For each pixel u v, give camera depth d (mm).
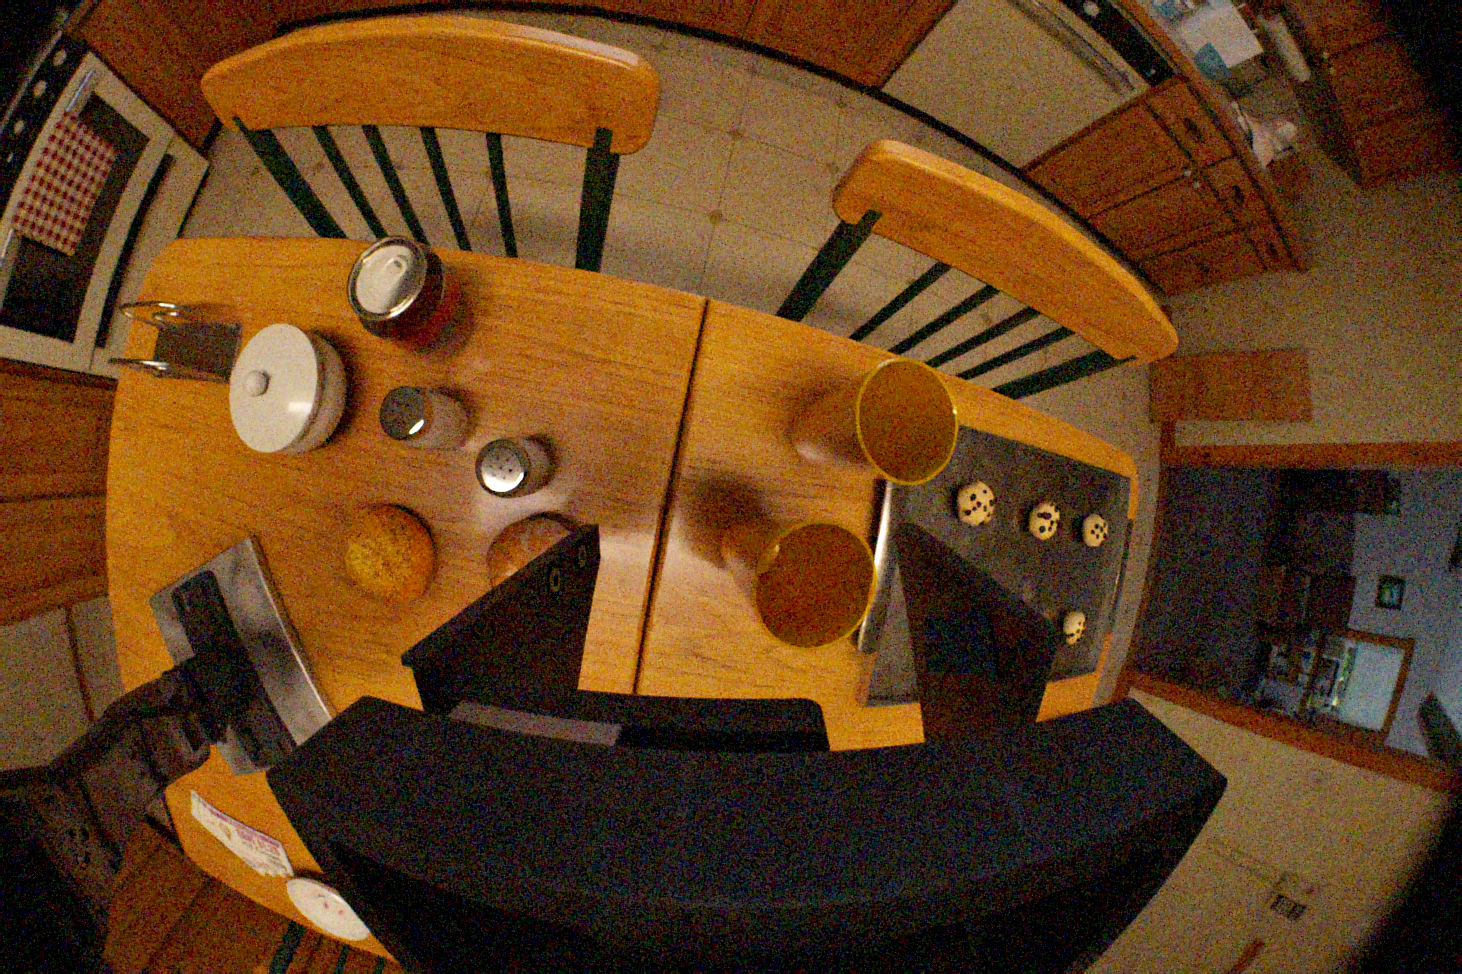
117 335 530
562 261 1037
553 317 332
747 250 1142
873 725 400
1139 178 1008
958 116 1129
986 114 1073
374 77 176
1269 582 2153
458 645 60
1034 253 276
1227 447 1249
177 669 173
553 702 54
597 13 1010
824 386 382
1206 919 536
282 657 263
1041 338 403
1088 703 491
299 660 269
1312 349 803
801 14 890
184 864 485
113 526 207
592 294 338
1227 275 1153
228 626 241
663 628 354
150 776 83
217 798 230
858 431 248
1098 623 481
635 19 1040
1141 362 365
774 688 376
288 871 246
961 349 457
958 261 312
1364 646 1279
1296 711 1919
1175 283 1422
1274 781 620
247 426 211
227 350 254
